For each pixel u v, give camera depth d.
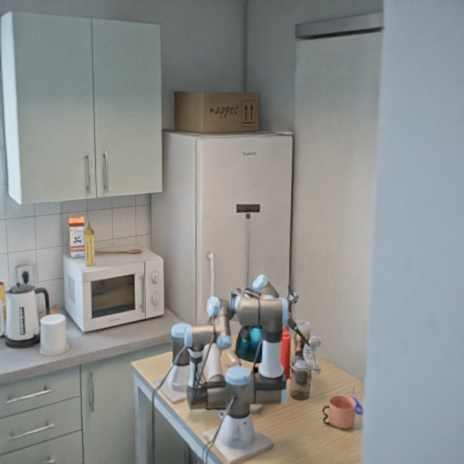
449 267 0.801
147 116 2.941
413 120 0.826
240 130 3.117
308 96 2.992
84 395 2.698
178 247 3.064
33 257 3.049
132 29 2.831
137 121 2.914
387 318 0.895
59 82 2.671
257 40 3.483
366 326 2.744
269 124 3.440
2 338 2.770
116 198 3.263
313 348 2.308
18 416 2.536
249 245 2.826
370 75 2.599
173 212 3.086
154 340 2.822
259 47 3.471
